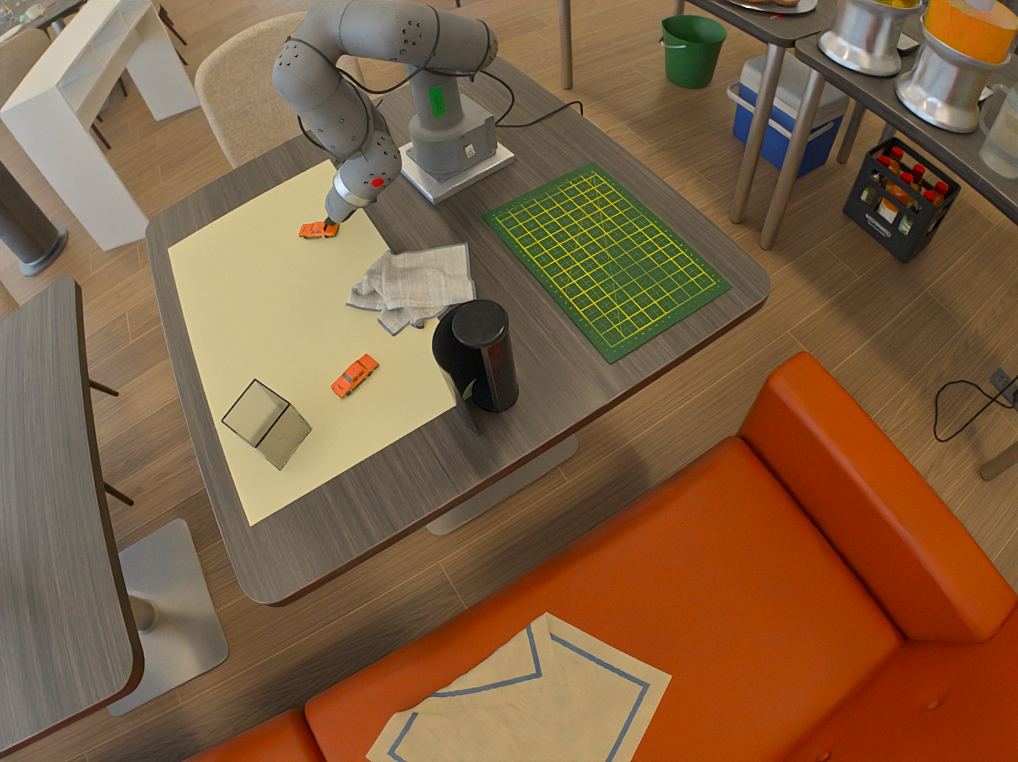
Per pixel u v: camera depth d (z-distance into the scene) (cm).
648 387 162.9
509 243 93.9
